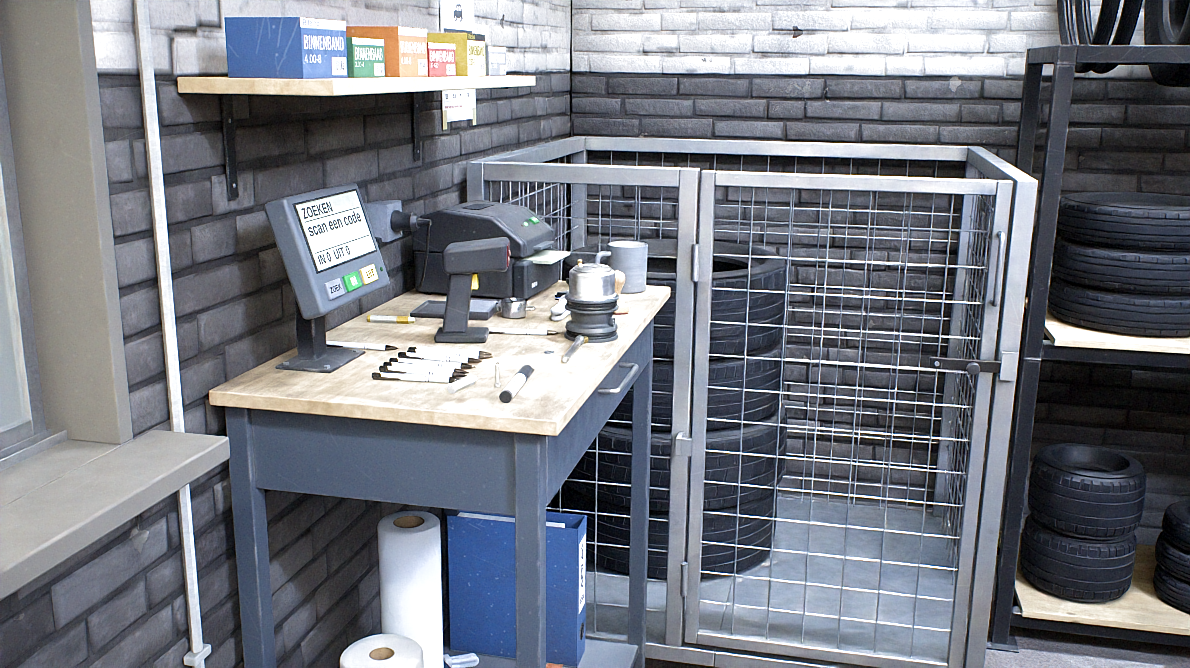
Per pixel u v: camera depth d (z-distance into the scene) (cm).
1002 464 228.0
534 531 143.9
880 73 311.4
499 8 261.6
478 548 226.6
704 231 231.4
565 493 308.5
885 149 310.1
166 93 136.8
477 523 225.2
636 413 224.6
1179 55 239.5
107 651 133.1
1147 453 319.2
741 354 277.0
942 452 326.9
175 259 140.9
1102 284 261.5
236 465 152.3
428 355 164.1
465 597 230.1
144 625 140.0
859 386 334.5
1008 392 224.2
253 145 157.4
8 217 125.9
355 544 201.2
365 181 195.8
